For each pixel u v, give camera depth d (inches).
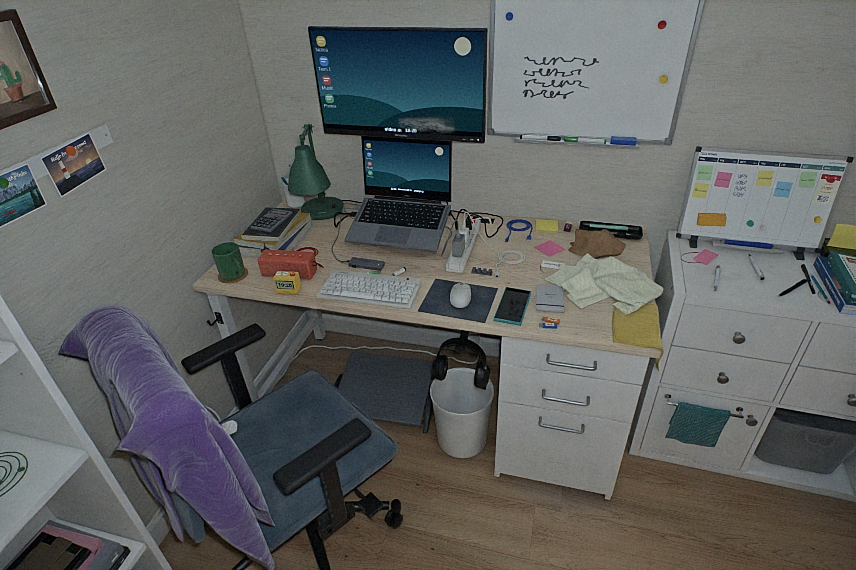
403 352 97.83
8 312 35.29
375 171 72.13
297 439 60.52
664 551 66.31
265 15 72.22
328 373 94.09
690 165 68.80
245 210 79.69
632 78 64.36
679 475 74.94
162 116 61.58
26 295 48.44
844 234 64.46
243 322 82.82
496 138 73.52
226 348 60.48
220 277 67.40
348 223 78.13
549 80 66.97
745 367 64.08
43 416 41.39
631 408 60.42
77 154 51.37
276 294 64.19
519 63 66.76
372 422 62.47
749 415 67.82
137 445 37.64
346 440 49.35
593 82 65.76
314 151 76.12
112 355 42.26
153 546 51.86
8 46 43.88
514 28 64.64
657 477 74.81
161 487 43.59
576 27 62.83
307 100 77.72
